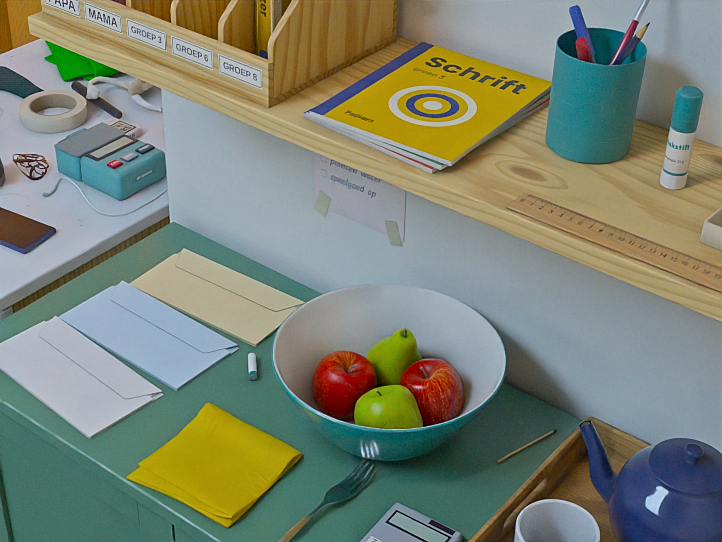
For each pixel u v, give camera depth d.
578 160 1.196
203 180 1.771
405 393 1.396
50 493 1.565
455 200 1.153
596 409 1.496
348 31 1.332
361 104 1.251
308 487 1.387
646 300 1.377
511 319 1.517
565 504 1.235
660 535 1.219
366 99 1.260
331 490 1.373
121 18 1.352
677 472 1.228
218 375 1.542
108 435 1.446
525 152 1.212
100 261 1.854
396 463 1.423
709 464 1.238
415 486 1.393
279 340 1.440
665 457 1.246
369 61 1.369
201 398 1.505
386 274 1.621
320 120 1.238
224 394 1.512
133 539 1.480
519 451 1.443
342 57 1.341
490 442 1.457
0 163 1.940
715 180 1.179
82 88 2.193
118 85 2.250
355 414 1.404
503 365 1.408
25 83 2.226
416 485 1.395
